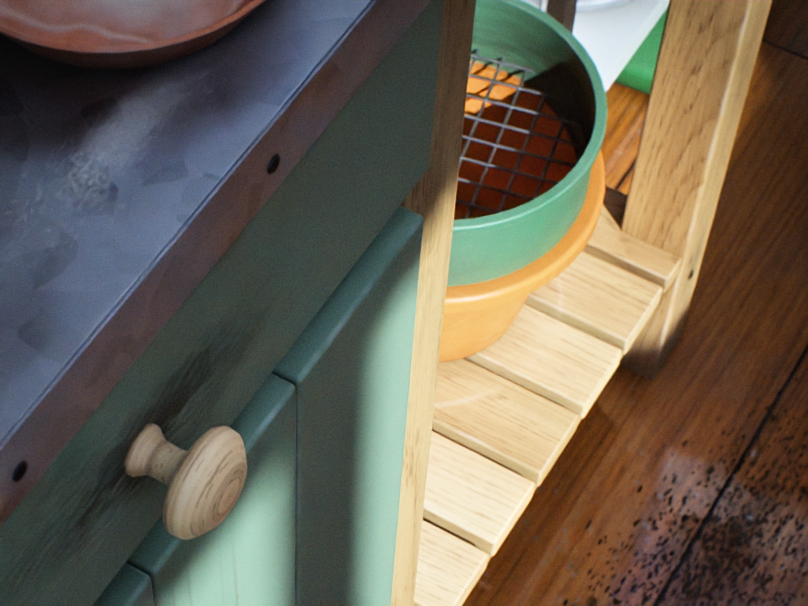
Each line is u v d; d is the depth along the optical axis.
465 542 1.286
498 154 1.386
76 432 0.539
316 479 0.809
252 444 0.719
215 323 0.631
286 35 0.582
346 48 0.586
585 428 1.515
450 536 1.288
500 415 1.341
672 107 1.310
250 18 0.586
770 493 1.480
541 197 1.202
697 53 1.263
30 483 0.528
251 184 0.569
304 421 0.760
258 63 0.576
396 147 0.709
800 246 1.611
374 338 0.791
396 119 0.695
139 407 0.607
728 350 1.554
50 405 0.516
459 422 1.338
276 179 0.584
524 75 1.326
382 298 0.776
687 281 1.467
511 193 1.266
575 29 1.634
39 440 0.520
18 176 0.552
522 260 1.243
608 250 1.420
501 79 1.347
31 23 0.580
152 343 0.593
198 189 0.549
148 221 0.543
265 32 0.583
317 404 0.764
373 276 0.760
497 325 1.338
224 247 0.572
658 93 1.308
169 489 0.600
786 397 1.528
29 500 0.566
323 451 0.800
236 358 0.662
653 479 1.488
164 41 0.549
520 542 1.459
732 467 1.493
